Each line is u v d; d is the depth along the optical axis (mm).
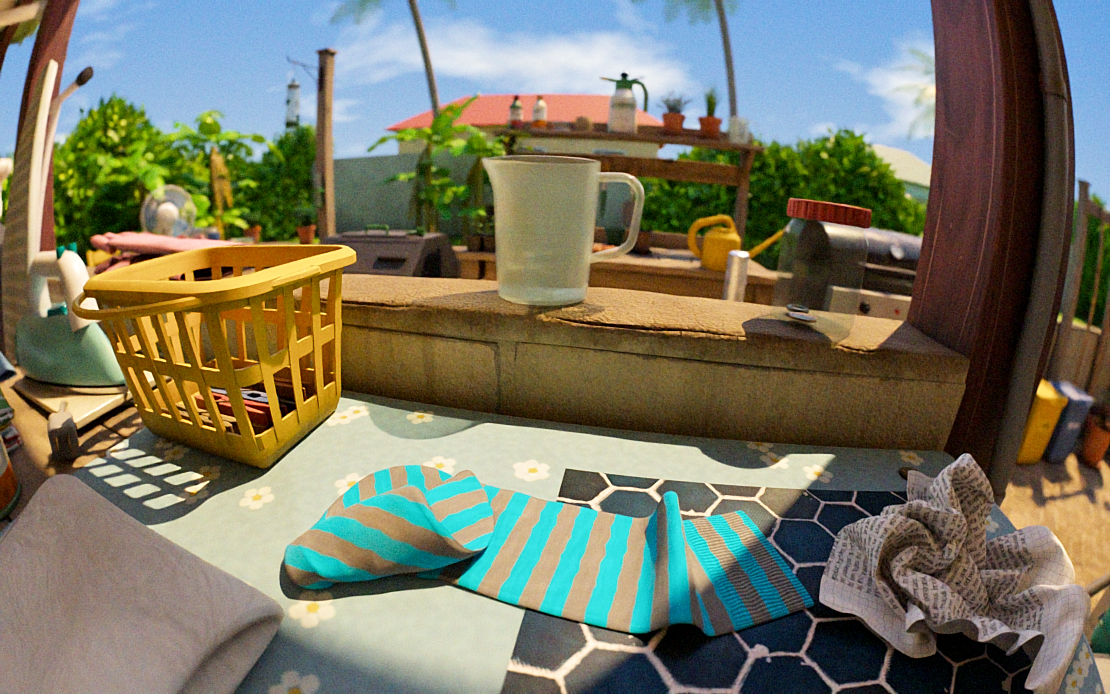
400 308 353
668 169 1830
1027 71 198
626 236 1958
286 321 239
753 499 250
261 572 171
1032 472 1486
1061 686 63
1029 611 112
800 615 165
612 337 328
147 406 255
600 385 340
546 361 342
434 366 359
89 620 85
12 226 383
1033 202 235
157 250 404
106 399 277
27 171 352
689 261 1599
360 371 374
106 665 69
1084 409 1371
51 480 146
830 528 220
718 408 330
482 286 416
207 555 171
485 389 358
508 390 357
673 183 7398
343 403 343
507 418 340
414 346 357
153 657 87
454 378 359
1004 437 269
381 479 250
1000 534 188
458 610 171
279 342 328
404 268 1663
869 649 140
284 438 255
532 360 343
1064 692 57
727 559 201
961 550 157
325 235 2155
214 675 104
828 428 320
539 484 263
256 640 128
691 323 327
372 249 1728
